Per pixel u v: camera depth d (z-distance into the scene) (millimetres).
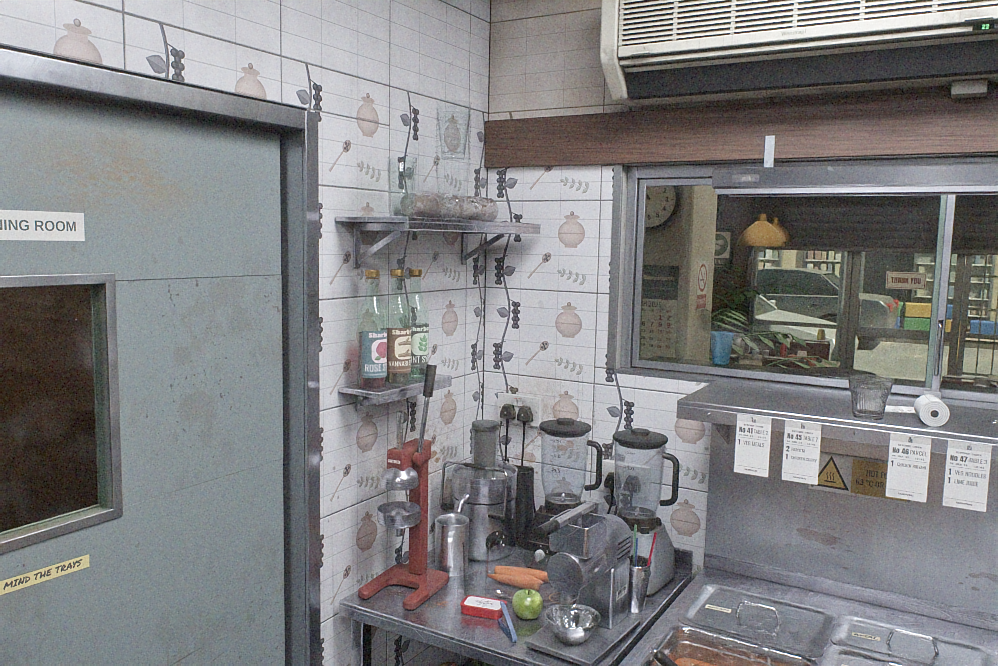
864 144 1986
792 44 1860
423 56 2227
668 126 2229
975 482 1628
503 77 2498
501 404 2564
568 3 2368
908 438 1683
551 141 2411
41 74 1323
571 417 2484
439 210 2192
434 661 2511
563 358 2480
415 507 2107
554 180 2442
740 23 1902
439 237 2359
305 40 1842
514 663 1807
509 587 2157
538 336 2517
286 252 1909
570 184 2416
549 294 2484
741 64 1960
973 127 1869
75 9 1378
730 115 2142
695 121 2190
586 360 2441
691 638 1897
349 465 2089
